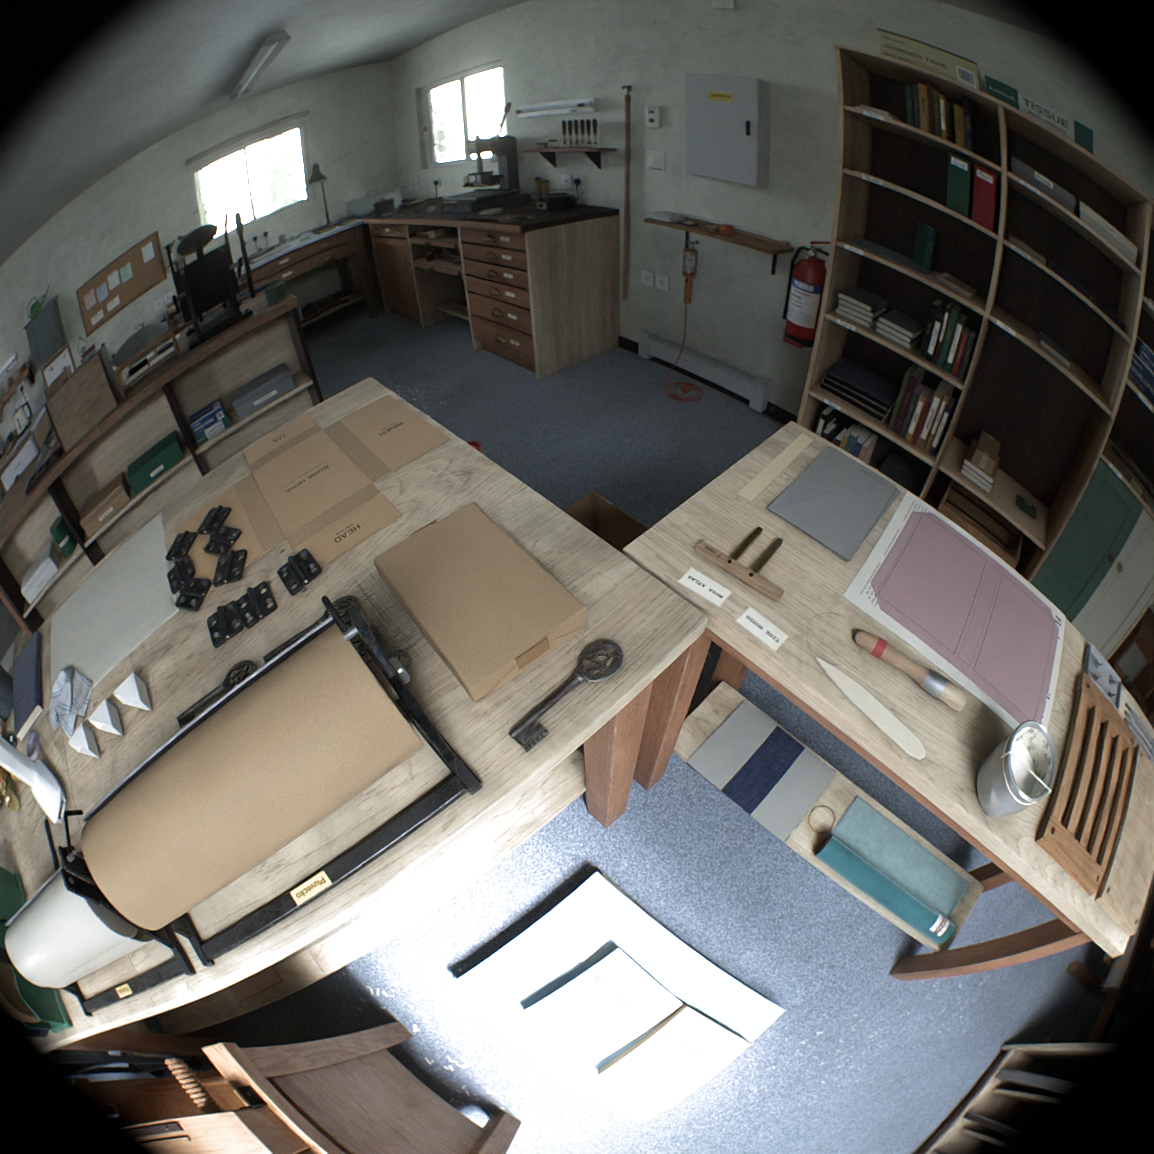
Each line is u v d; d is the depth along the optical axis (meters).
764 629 0.556
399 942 0.983
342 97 2.320
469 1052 0.765
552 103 1.908
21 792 0.310
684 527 0.663
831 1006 0.774
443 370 2.792
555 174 2.338
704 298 2.256
